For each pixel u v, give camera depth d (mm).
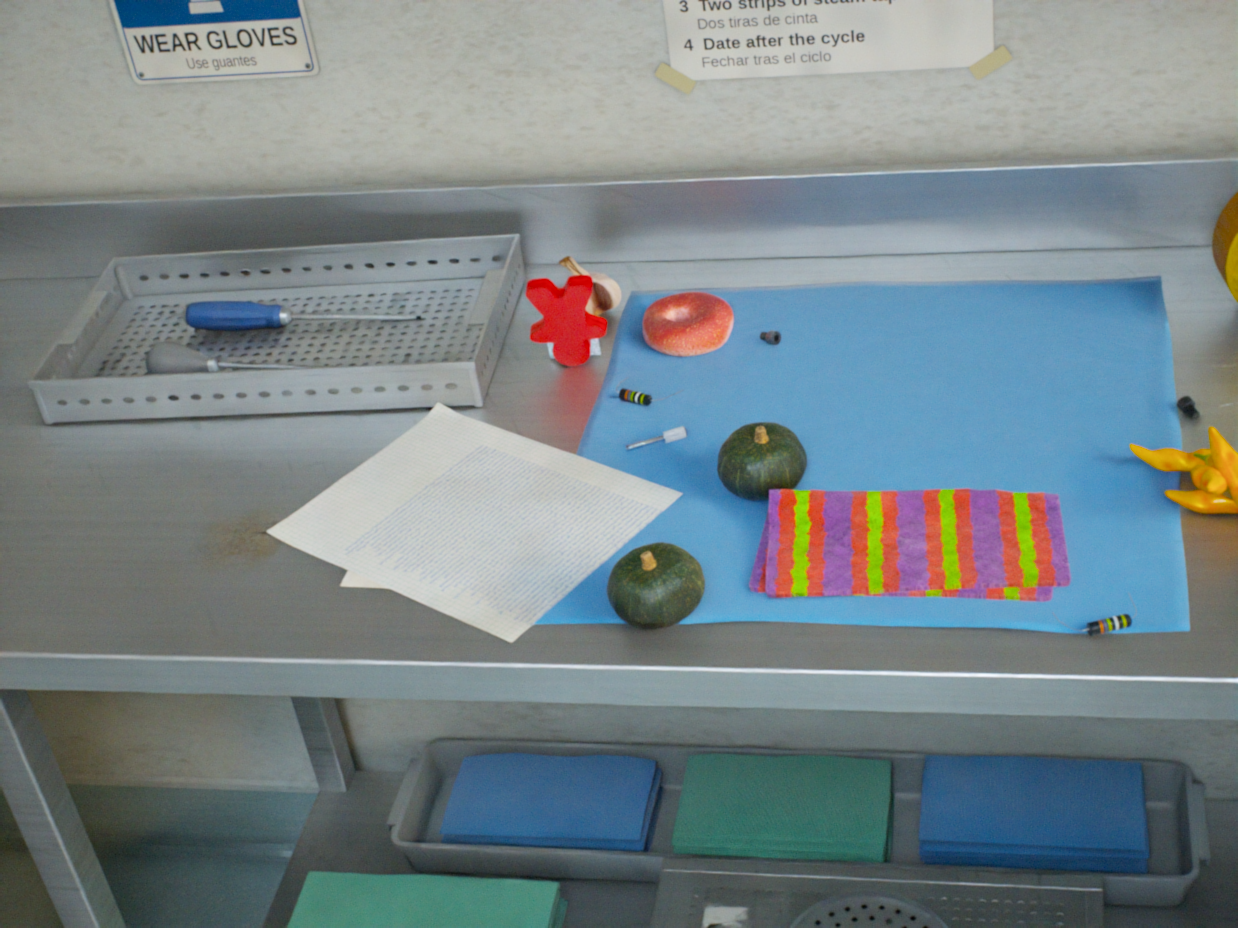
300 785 2477
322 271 1911
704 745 2304
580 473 1592
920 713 2210
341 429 1701
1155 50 1687
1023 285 1746
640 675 1386
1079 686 1317
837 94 1767
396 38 1814
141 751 2499
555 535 1525
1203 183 1724
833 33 1730
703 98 1794
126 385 1736
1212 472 1405
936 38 1715
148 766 2514
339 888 2162
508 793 2235
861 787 2149
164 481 1670
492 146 1865
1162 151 1742
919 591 1401
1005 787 2107
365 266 1943
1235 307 1668
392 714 2371
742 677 1369
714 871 2018
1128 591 1376
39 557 1599
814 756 2199
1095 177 1739
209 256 1914
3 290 2017
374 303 1876
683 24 1752
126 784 2537
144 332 1890
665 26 1757
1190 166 1716
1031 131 1754
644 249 1871
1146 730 2163
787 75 1763
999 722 2196
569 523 1536
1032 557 1409
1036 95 1732
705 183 1816
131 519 1628
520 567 1496
